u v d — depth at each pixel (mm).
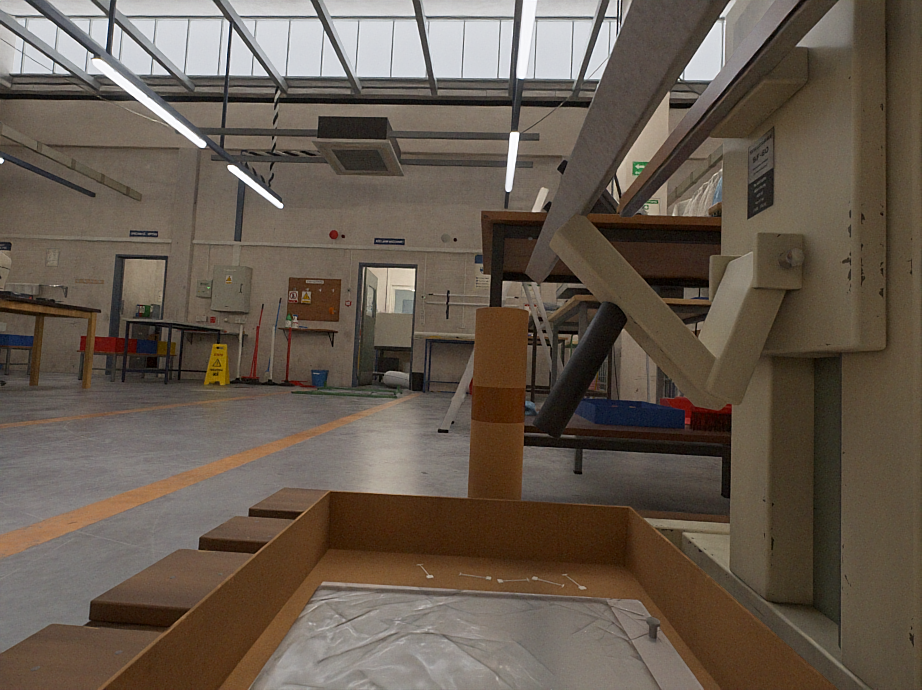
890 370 333
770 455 472
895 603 321
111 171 7924
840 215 354
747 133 484
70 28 3803
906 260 324
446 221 7544
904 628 313
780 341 420
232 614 386
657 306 418
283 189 7732
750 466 503
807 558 464
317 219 7669
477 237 7500
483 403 968
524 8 3233
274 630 446
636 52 224
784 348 414
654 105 257
